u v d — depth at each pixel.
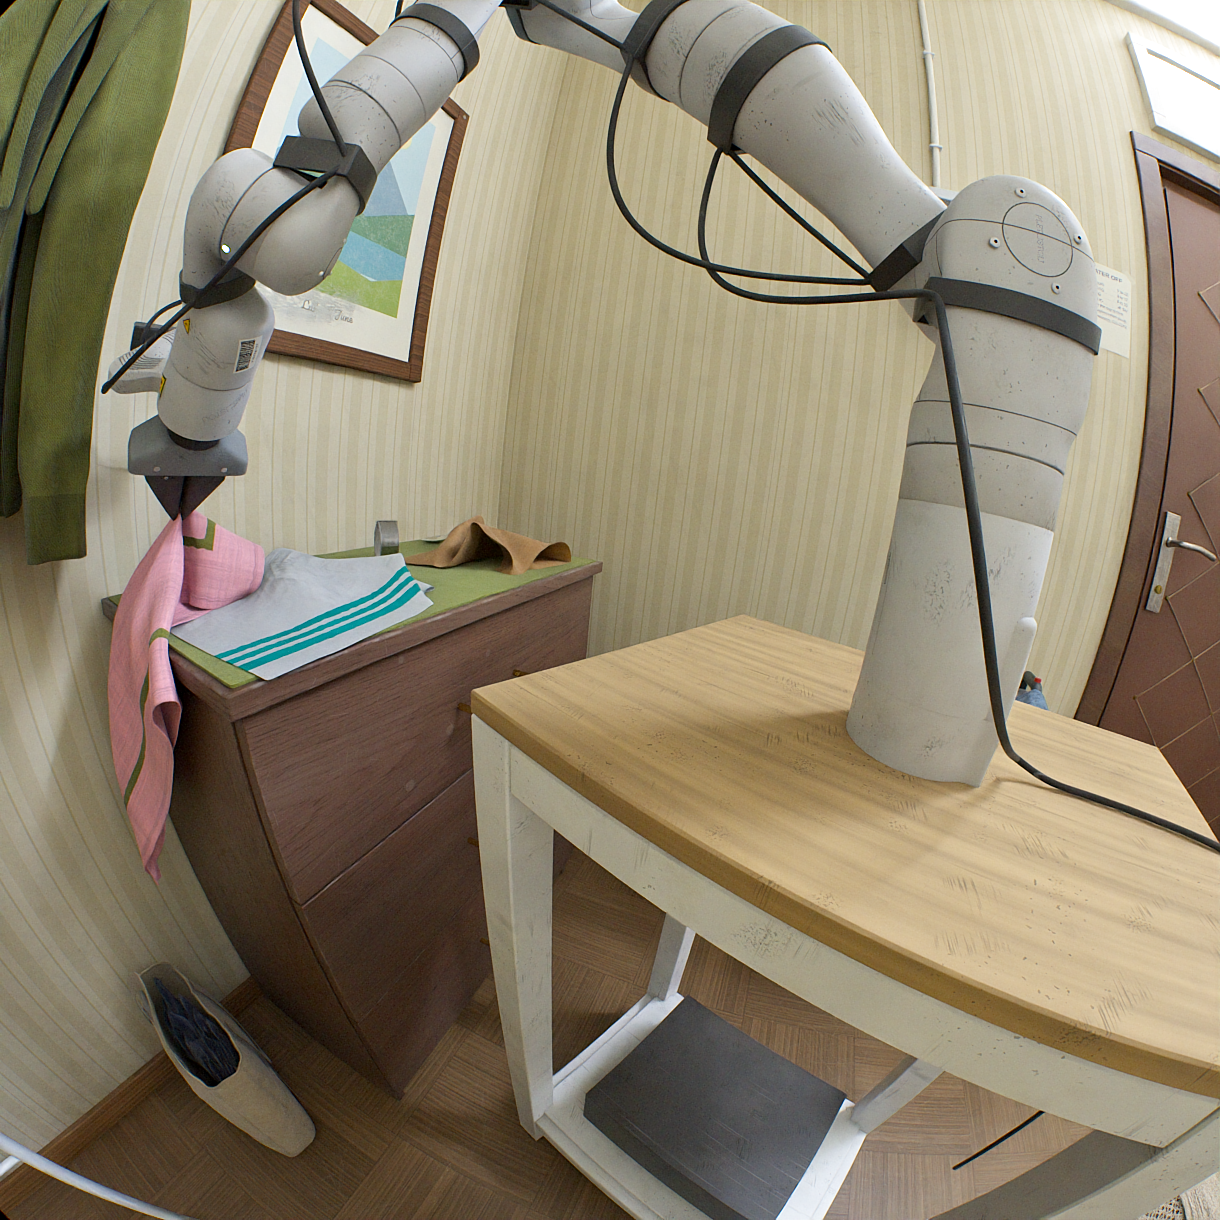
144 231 0.272
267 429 0.545
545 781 0.232
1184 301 0.548
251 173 0.145
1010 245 0.145
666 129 0.821
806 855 0.164
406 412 0.810
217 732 0.293
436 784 0.523
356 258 0.574
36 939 0.224
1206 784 0.738
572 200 0.936
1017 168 0.601
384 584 0.503
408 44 0.147
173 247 0.316
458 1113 0.490
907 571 0.222
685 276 0.915
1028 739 0.267
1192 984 0.072
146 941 0.386
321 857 0.352
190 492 0.318
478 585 0.600
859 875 0.152
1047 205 0.132
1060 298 0.146
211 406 0.243
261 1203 0.235
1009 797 0.201
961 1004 0.103
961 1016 0.105
